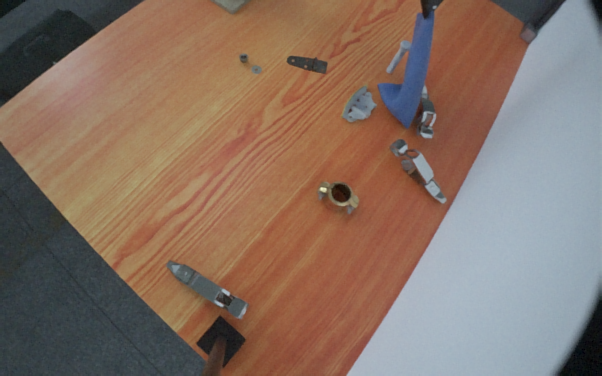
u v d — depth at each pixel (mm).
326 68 763
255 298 556
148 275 561
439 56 806
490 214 469
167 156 653
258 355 520
